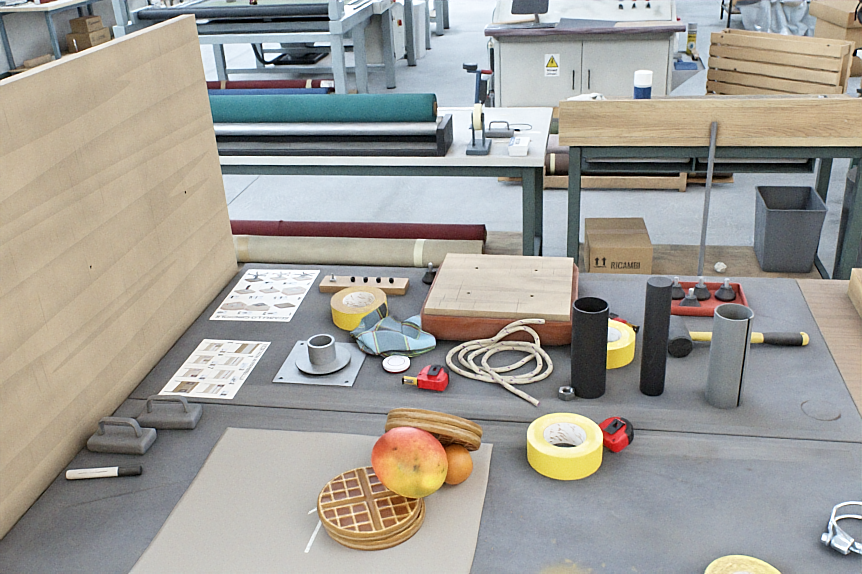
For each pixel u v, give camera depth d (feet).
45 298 5.022
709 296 6.764
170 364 6.308
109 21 34.934
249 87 23.330
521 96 19.214
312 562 4.392
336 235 13.114
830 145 10.011
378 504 4.593
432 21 34.538
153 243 6.256
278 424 5.535
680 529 4.475
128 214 5.902
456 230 12.776
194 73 6.816
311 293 7.273
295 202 17.504
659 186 16.929
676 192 16.881
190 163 6.797
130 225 5.932
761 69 19.211
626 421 5.155
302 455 5.217
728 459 4.976
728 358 5.266
